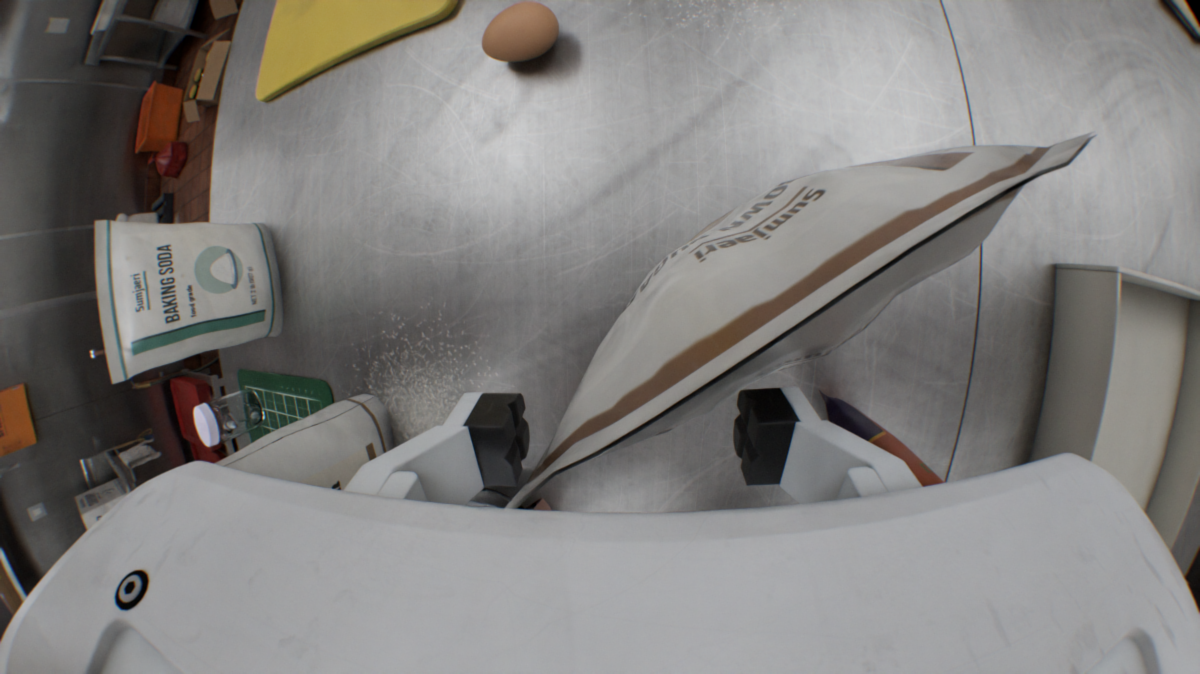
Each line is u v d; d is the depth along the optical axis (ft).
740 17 0.650
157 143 5.625
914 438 0.728
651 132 0.773
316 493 0.177
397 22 0.828
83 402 3.884
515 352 0.969
